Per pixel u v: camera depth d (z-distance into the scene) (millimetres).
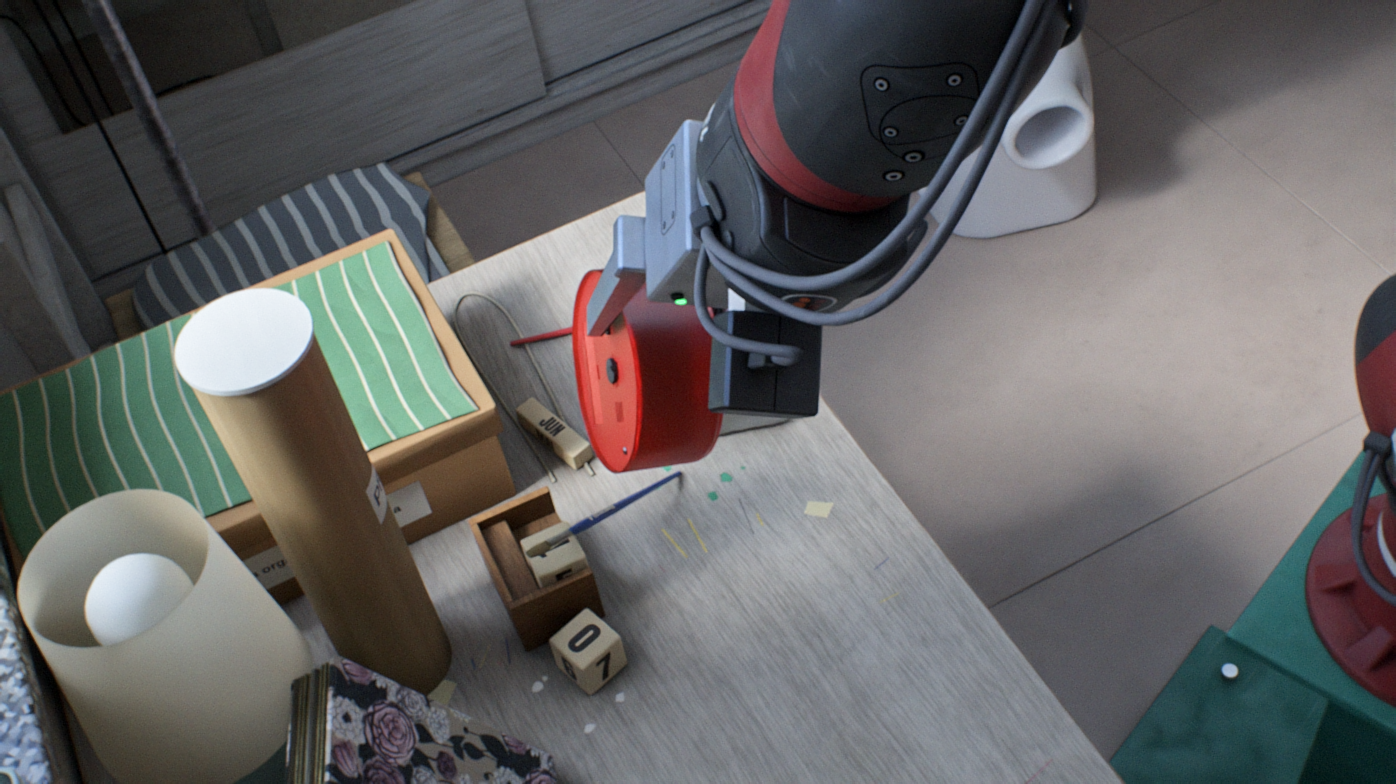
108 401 1180
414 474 1155
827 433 1230
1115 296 2281
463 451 1163
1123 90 2568
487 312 1357
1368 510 1257
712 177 641
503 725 1095
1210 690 1849
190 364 870
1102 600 1958
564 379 1297
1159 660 1896
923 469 2118
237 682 902
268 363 864
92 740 924
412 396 1154
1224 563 1973
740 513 1189
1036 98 2133
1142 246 2339
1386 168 2387
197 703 888
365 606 1021
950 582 1130
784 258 602
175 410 1171
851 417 2190
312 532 956
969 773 1033
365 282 1236
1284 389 2139
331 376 914
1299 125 2469
